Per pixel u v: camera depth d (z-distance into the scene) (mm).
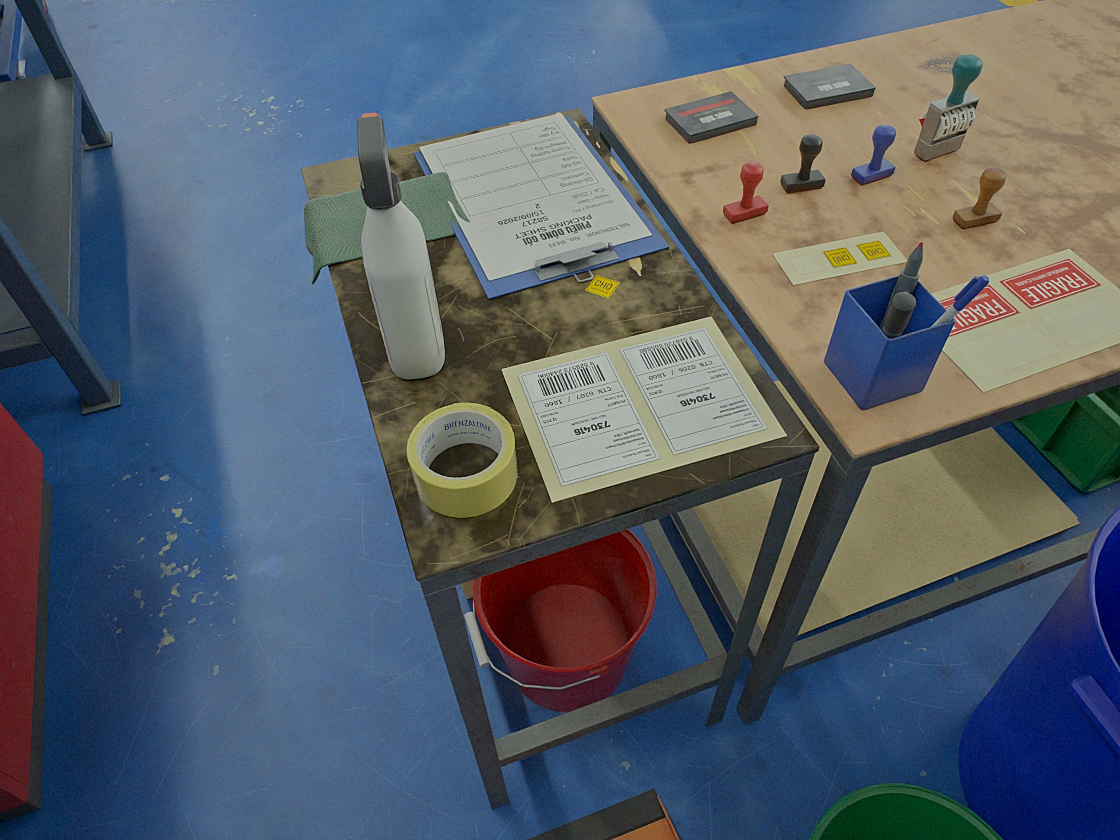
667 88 1244
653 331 920
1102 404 1549
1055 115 1175
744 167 994
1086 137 1140
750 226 1033
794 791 1320
